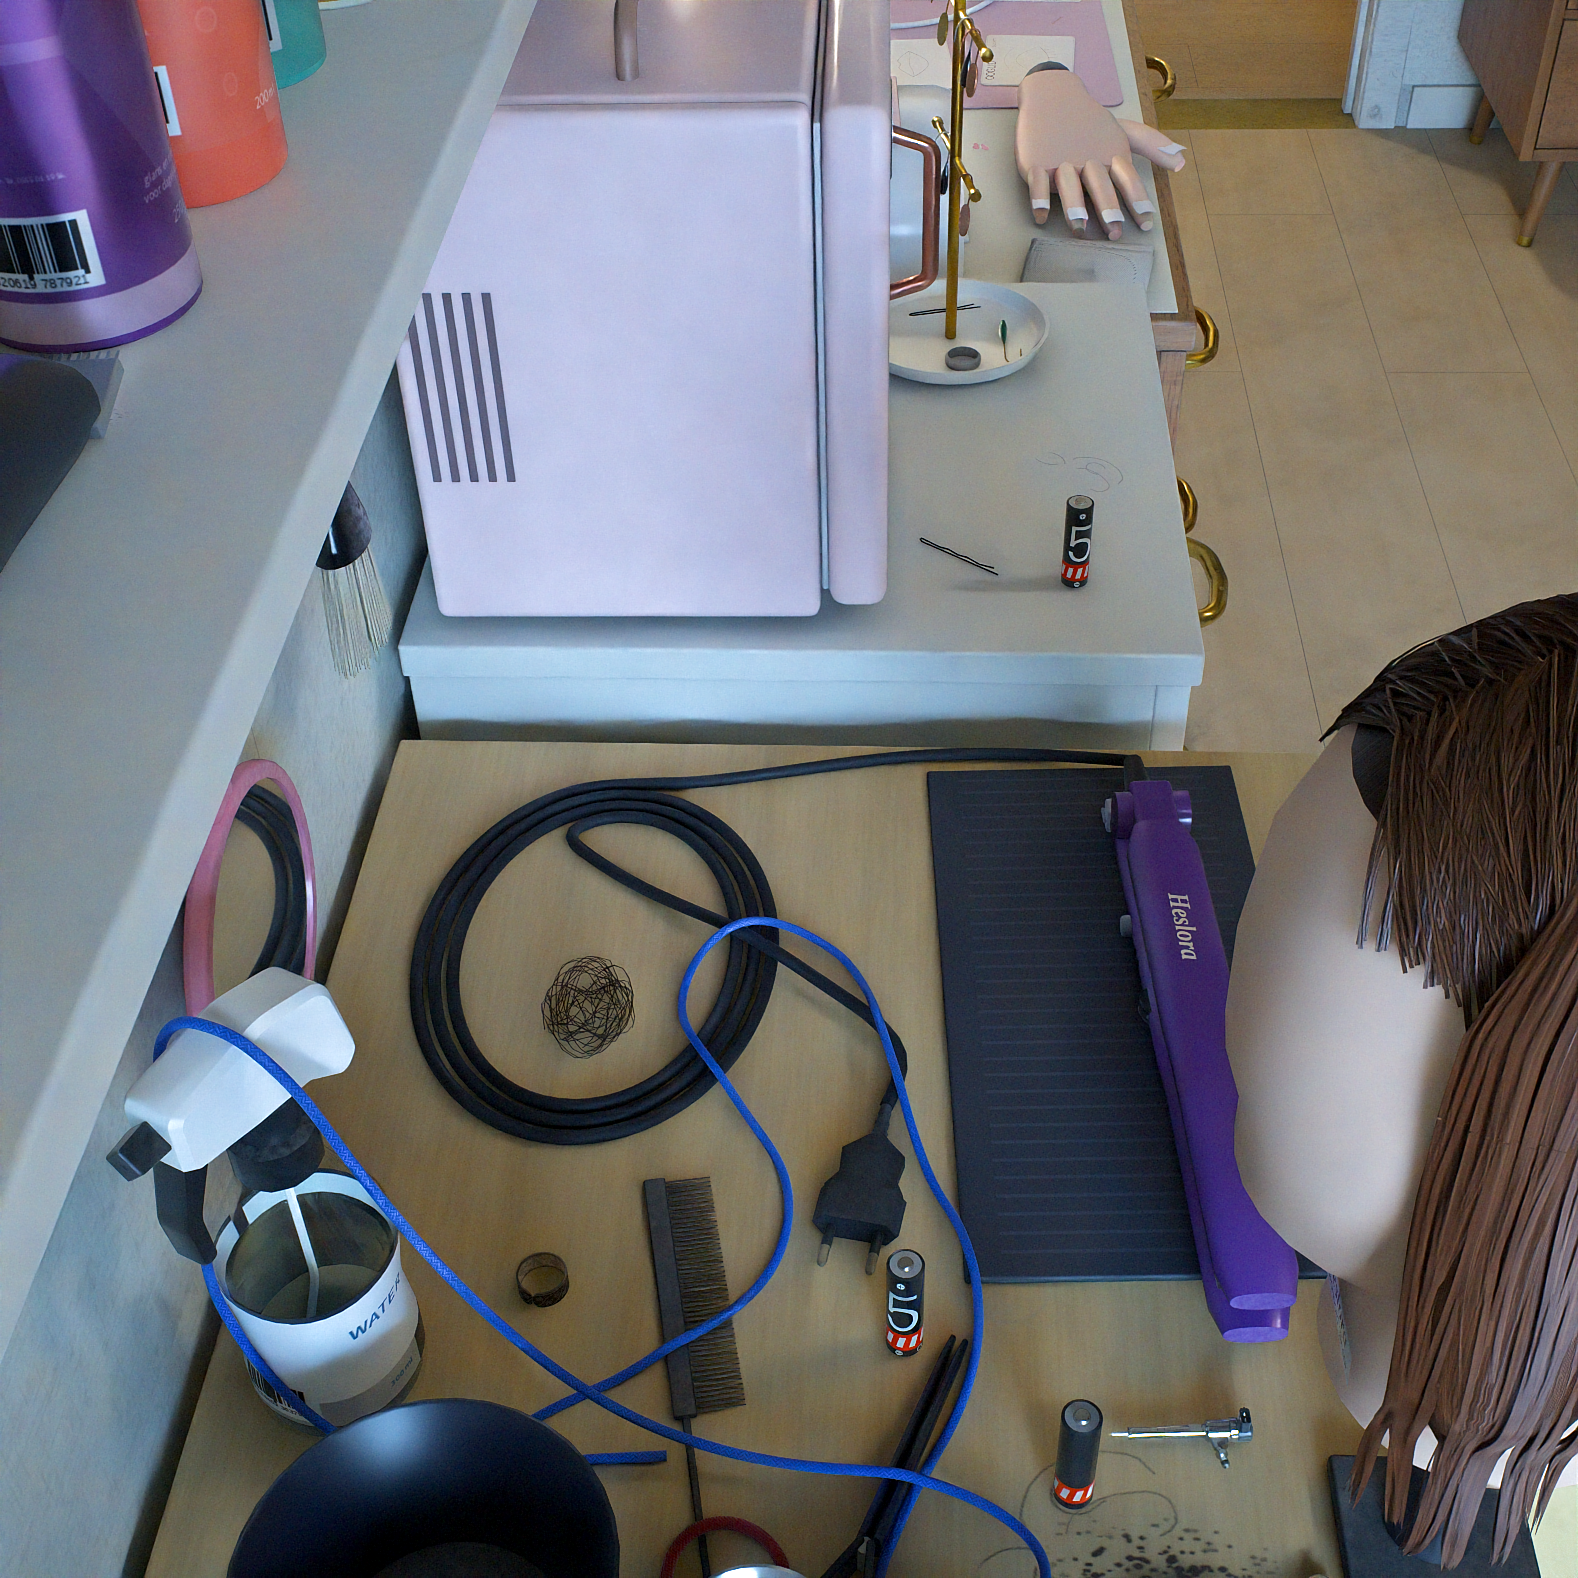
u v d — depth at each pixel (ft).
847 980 2.988
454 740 3.556
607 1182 2.723
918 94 4.677
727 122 2.836
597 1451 2.425
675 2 3.144
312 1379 2.352
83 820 1.120
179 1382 2.545
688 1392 2.470
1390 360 9.160
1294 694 7.400
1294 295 9.636
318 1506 2.225
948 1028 2.895
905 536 3.610
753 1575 1.891
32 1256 0.956
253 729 2.794
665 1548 2.330
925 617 3.429
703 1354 2.520
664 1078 2.836
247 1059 2.065
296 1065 2.149
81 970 1.034
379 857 3.215
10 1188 0.935
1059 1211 2.651
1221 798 3.244
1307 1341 2.510
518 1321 2.564
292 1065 2.142
